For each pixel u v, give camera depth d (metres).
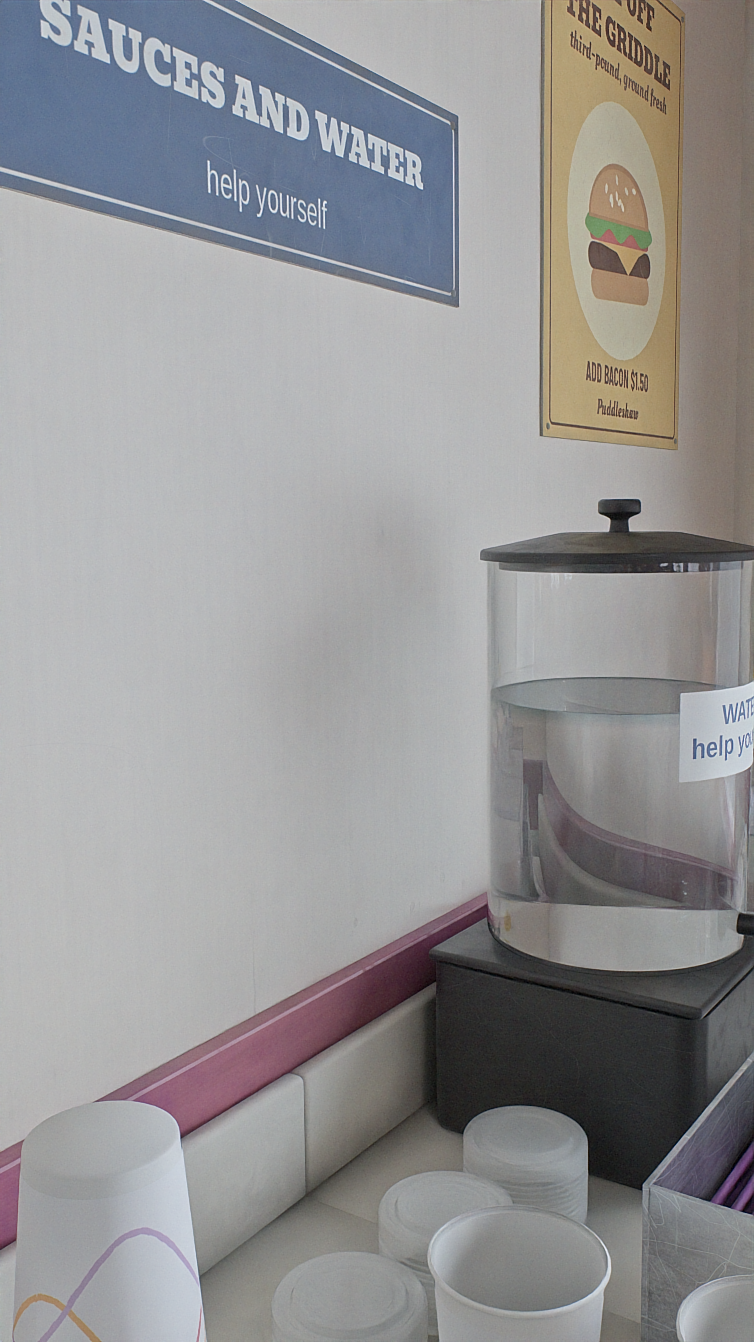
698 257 1.651
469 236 1.148
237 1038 0.903
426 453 1.107
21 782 0.744
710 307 1.701
